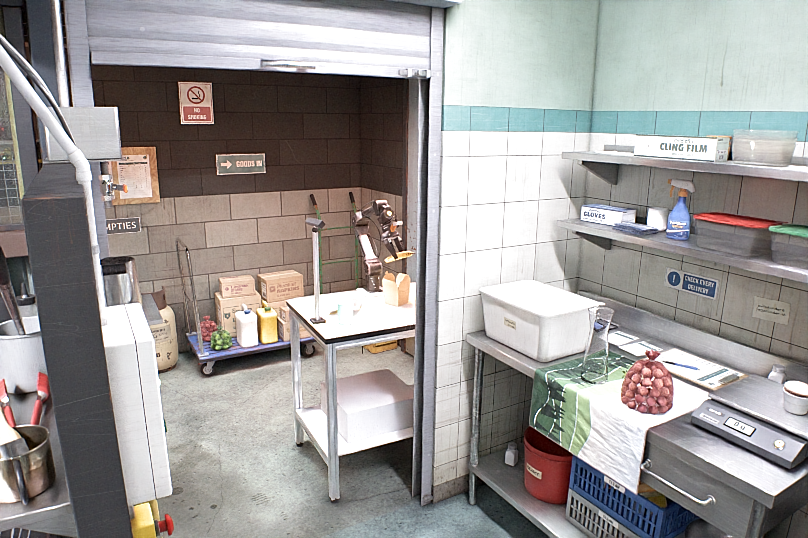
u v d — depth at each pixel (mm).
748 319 2075
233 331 4199
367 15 1980
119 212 3884
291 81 4295
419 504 2632
